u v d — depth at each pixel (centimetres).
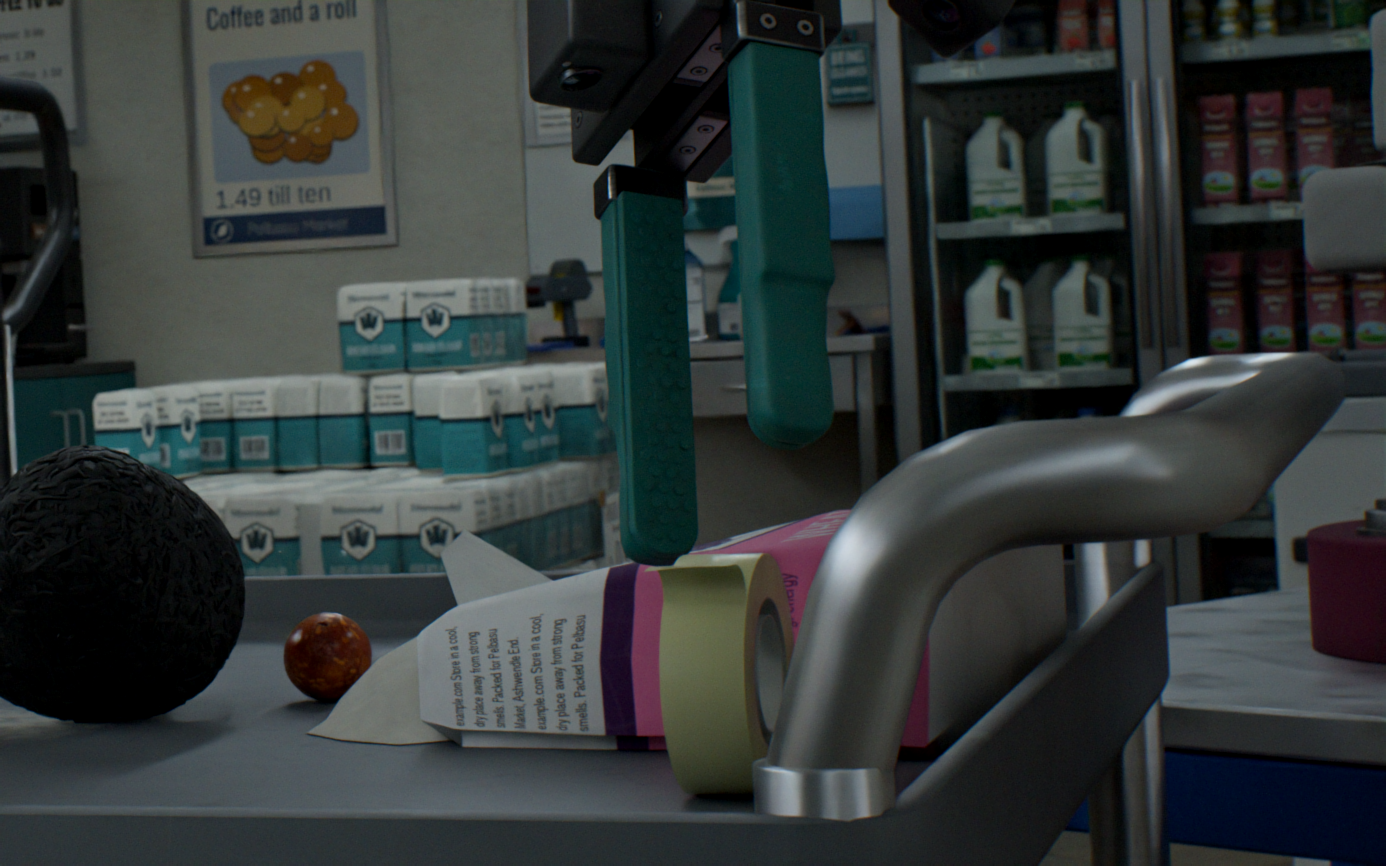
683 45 76.8
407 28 786.2
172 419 504.2
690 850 55.6
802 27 74.7
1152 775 101.8
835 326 743.5
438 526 433.1
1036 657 82.2
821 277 72.0
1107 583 101.8
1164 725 108.5
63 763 83.5
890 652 54.8
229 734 87.8
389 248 788.7
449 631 82.2
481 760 80.0
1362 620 116.8
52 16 823.3
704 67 77.7
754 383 71.2
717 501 757.3
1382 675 112.6
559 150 769.8
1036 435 54.7
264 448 516.3
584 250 767.7
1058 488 54.2
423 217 785.1
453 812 57.5
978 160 672.5
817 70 74.5
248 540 443.3
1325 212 119.7
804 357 71.3
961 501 54.4
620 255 80.8
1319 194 119.9
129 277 816.1
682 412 78.8
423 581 112.9
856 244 742.2
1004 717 66.8
